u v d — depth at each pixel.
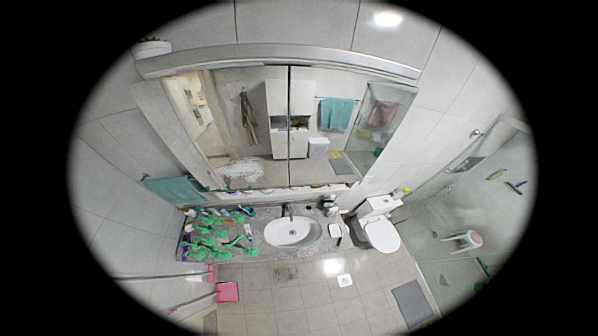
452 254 1.231
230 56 0.138
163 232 0.667
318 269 1.225
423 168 0.934
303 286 1.066
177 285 0.568
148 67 0.113
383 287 1.023
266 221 0.912
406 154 0.726
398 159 0.759
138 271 0.383
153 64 0.113
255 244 0.768
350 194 1.088
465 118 0.511
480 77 0.300
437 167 0.975
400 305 0.824
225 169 0.430
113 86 0.193
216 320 0.674
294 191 0.709
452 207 1.590
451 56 0.248
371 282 1.083
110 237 0.331
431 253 1.292
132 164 0.449
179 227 0.836
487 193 1.105
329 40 0.236
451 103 0.427
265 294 0.970
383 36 0.222
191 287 0.672
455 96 0.394
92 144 0.300
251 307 0.842
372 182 0.967
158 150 0.430
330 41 0.239
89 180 0.298
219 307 0.791
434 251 1.309
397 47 0.248
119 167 0.439
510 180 0.843
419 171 0.966
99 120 0.248
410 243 1.443
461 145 0.739
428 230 1.581
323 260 1.312
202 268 0.909
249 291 0.977
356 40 0.236
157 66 0.117
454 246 1.321
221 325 0.642
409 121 0.509
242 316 0.754
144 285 0.367
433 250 1.322
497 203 0.973
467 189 1.376
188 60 0.126
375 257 1.325
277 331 0.664
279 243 0.900
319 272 1.197
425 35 0.203
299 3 0.148
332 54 0.156
